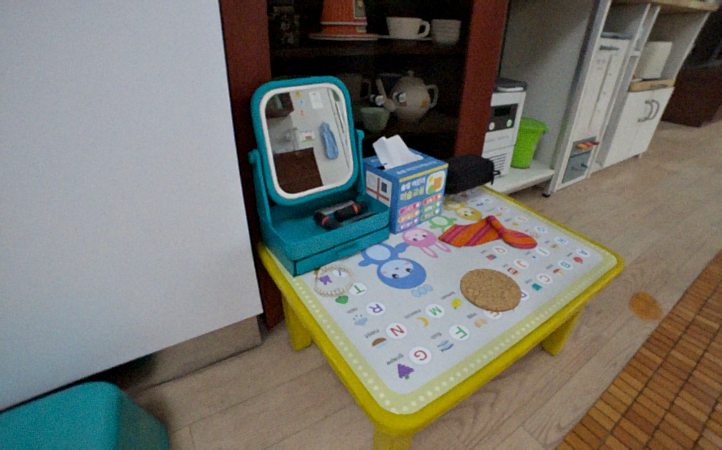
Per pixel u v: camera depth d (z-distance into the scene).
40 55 0.325
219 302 0.586
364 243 0.636
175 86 0.406
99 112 0.373
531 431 0.610
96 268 0.446
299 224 0.651
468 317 0.505
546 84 1.407
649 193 1.572
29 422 0.429
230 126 0.468
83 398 0.458
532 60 1.428
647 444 0.582
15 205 0.366
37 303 0.422
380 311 0.514
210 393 0.666
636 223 1.310
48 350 0.456
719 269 1.044
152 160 0.430
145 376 0.644
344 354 0.445
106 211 0.423
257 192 0.591
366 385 0.406
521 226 0.733
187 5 0.374
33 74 0.328
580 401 0.660
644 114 1.730
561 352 0.771
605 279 0.578
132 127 0.399
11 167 0.350
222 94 0.443
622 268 0.609
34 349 0.445
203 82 0.423
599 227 1.275
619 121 1.577
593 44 1.203
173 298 0.533
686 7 1.457
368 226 0.623
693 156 2.122
